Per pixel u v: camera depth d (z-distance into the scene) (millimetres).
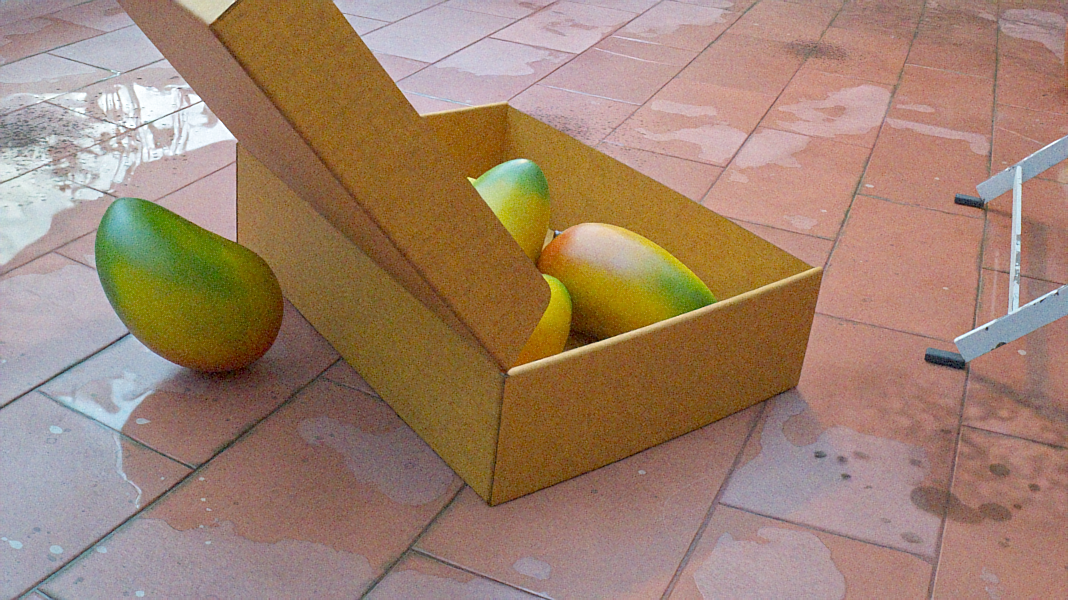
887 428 713
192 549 594
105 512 619
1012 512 608
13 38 1560
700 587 568
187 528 612
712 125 1327
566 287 808
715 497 651
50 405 723
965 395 748
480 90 1430
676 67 1554
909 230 1036
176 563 581
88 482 646
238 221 972
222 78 615
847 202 1105
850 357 810
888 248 998
